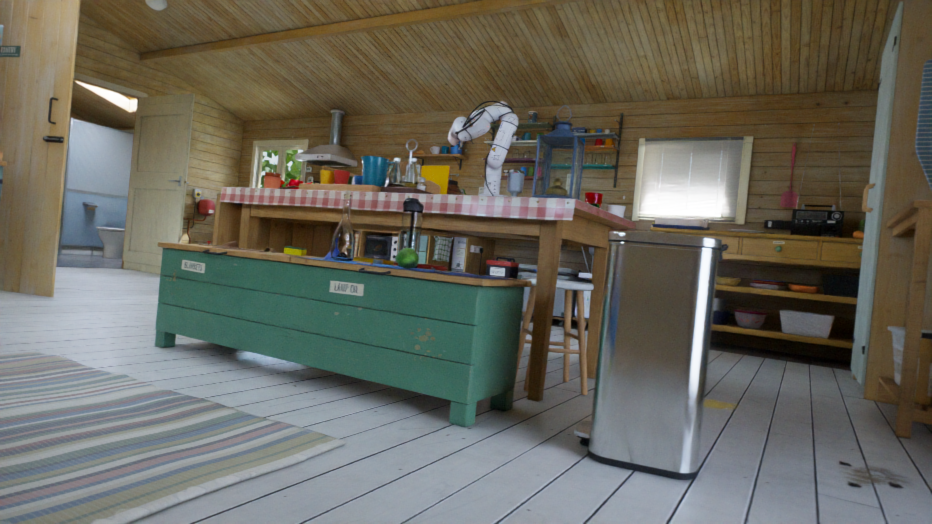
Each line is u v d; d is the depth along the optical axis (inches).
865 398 115.01
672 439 58.80
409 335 73.86
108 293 169.15
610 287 61.85
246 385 79.42
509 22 186.04
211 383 78.72
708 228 191.45
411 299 73.94
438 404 79.22
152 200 258.94
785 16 156.87
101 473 46.51
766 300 188.30
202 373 83.80
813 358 176.64
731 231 182.55
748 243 174.59
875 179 127.16
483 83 224.23
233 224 122.36
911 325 85.73
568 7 172.98
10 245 148.73
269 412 68.06
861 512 54.55
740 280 178.72
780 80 182.44
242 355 99.32
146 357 90.67
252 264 88.75
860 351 122.24
